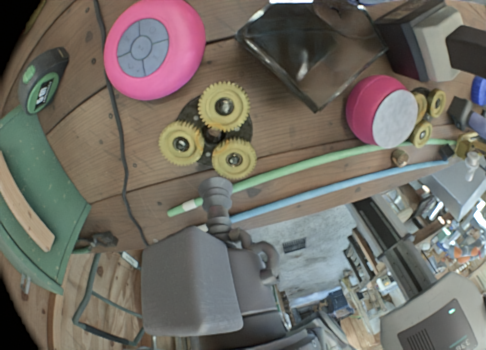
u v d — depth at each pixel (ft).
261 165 0.757
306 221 6.168
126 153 0.546
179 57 0.306
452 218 4.765
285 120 0.659
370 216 2.276
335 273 10.986
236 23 0.412
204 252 0.171
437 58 0.348
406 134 0.613
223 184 0.384
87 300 0.796
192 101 0.491
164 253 0.165
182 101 0.515
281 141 0.710
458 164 3.299
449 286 0.844
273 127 0.665
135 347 1.444
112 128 0.469
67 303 0.687
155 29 0.243
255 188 0.824
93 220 0.663
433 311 0.818
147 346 1.638
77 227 0.469
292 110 0.641
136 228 0.786
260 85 0.557
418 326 0.828
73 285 0.965
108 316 1.332
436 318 0.764
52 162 0.358
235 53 0.471
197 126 0.543
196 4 0.335
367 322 7.979
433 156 1.059
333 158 0.780
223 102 0.491
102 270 1.702
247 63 0.501
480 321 0.478
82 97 0.344
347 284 10.017
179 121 0.505
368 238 2.179
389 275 5.102
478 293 0.644
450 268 9.735
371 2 0.384
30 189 0.200
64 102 0.304
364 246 6.645
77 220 0.482
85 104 0.365
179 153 0.544
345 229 7.307
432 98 0.652
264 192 0.853
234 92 0.484
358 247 7.227
